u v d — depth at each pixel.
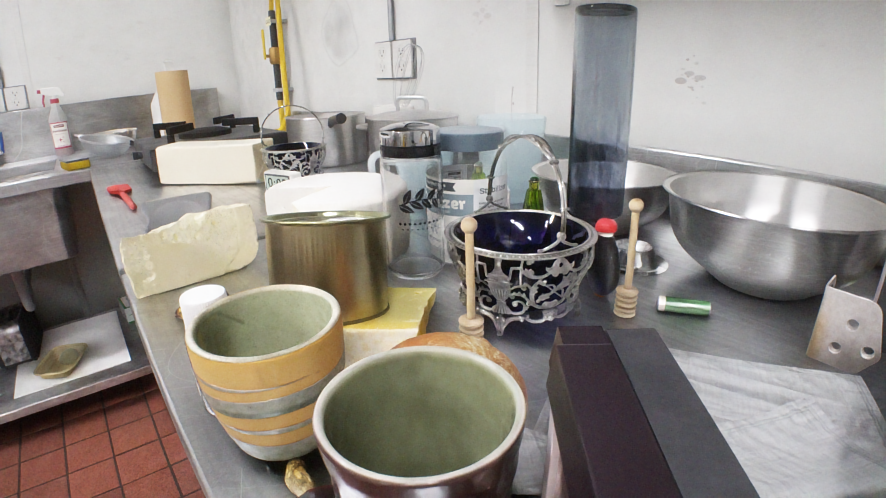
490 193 0.473
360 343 0.348
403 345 0.287
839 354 0.326
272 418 0.236
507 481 0.173
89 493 1.215
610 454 0.108
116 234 0.686
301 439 0.253
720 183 0.566
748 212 0.565
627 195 0.559
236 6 1.983
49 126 1.678
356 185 0.575
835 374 0.320
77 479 1.259
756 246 0.386
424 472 0.235
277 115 1.886
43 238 1.301
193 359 0.230
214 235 0.518
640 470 0.102
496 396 0.206
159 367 0.356
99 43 1.747
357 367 0.209
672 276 0.505
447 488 0.148
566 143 0.833
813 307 0.424
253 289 0.293
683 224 0.457
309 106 1.641
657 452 0.107
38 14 1.560
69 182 1.283
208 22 2.021
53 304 1.864
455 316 0.435
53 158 1.609
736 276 0.421
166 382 0.338
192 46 2.005
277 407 0.234
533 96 0.898
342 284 0.353
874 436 0.255
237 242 0.537
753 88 0.604
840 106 0.526
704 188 0.564
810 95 0.550
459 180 0.505
